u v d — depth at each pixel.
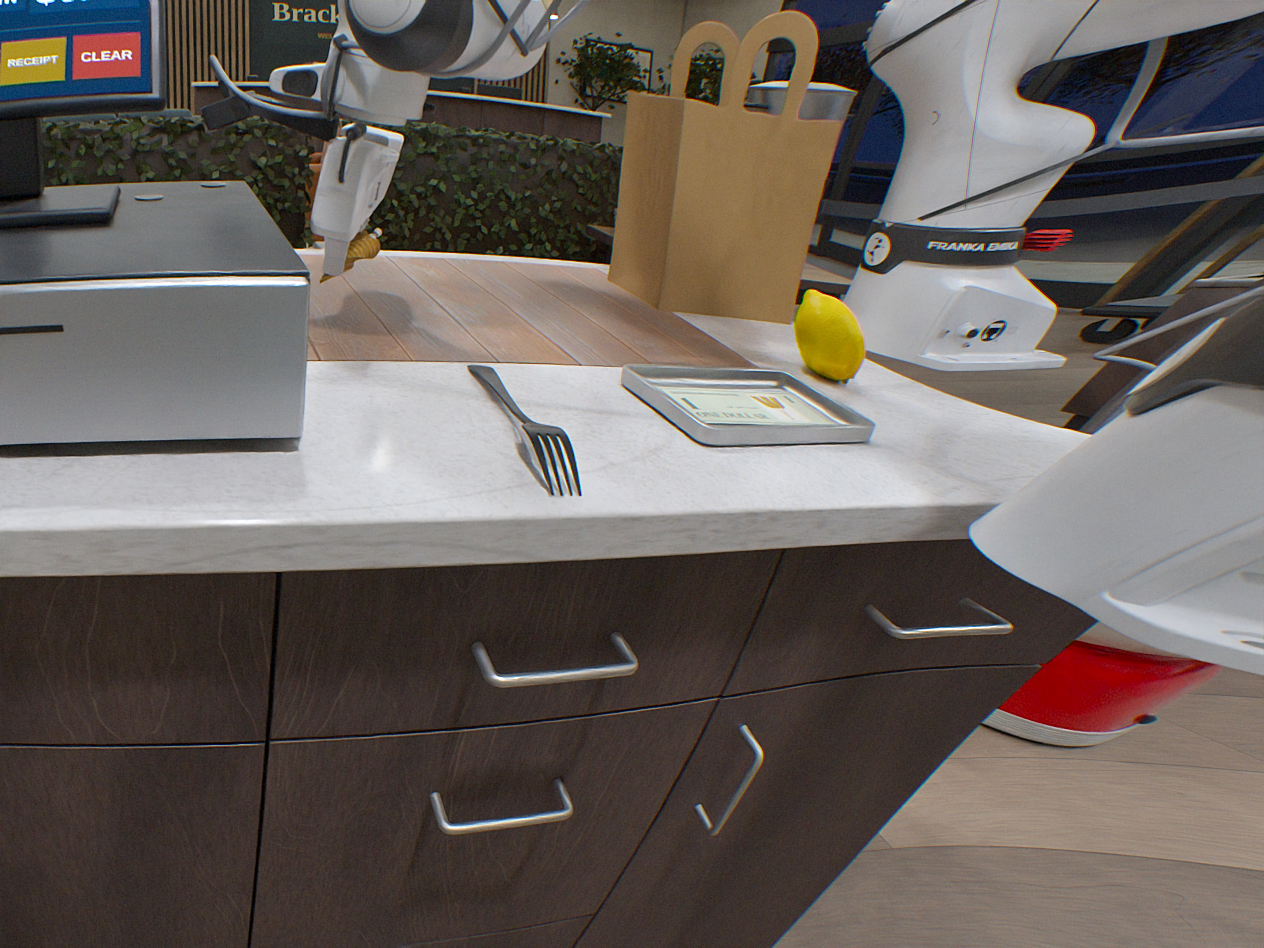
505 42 0.470
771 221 0.702
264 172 1.971
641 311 0.748
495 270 0.871
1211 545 0.273
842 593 0.464
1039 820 1.098
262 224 0.547
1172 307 2.408
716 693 0.509
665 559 0.443
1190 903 1.000
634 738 0.528
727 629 0.476
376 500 0.414
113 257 0.460
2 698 0.493
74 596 0.452
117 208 0.624
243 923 0.636
